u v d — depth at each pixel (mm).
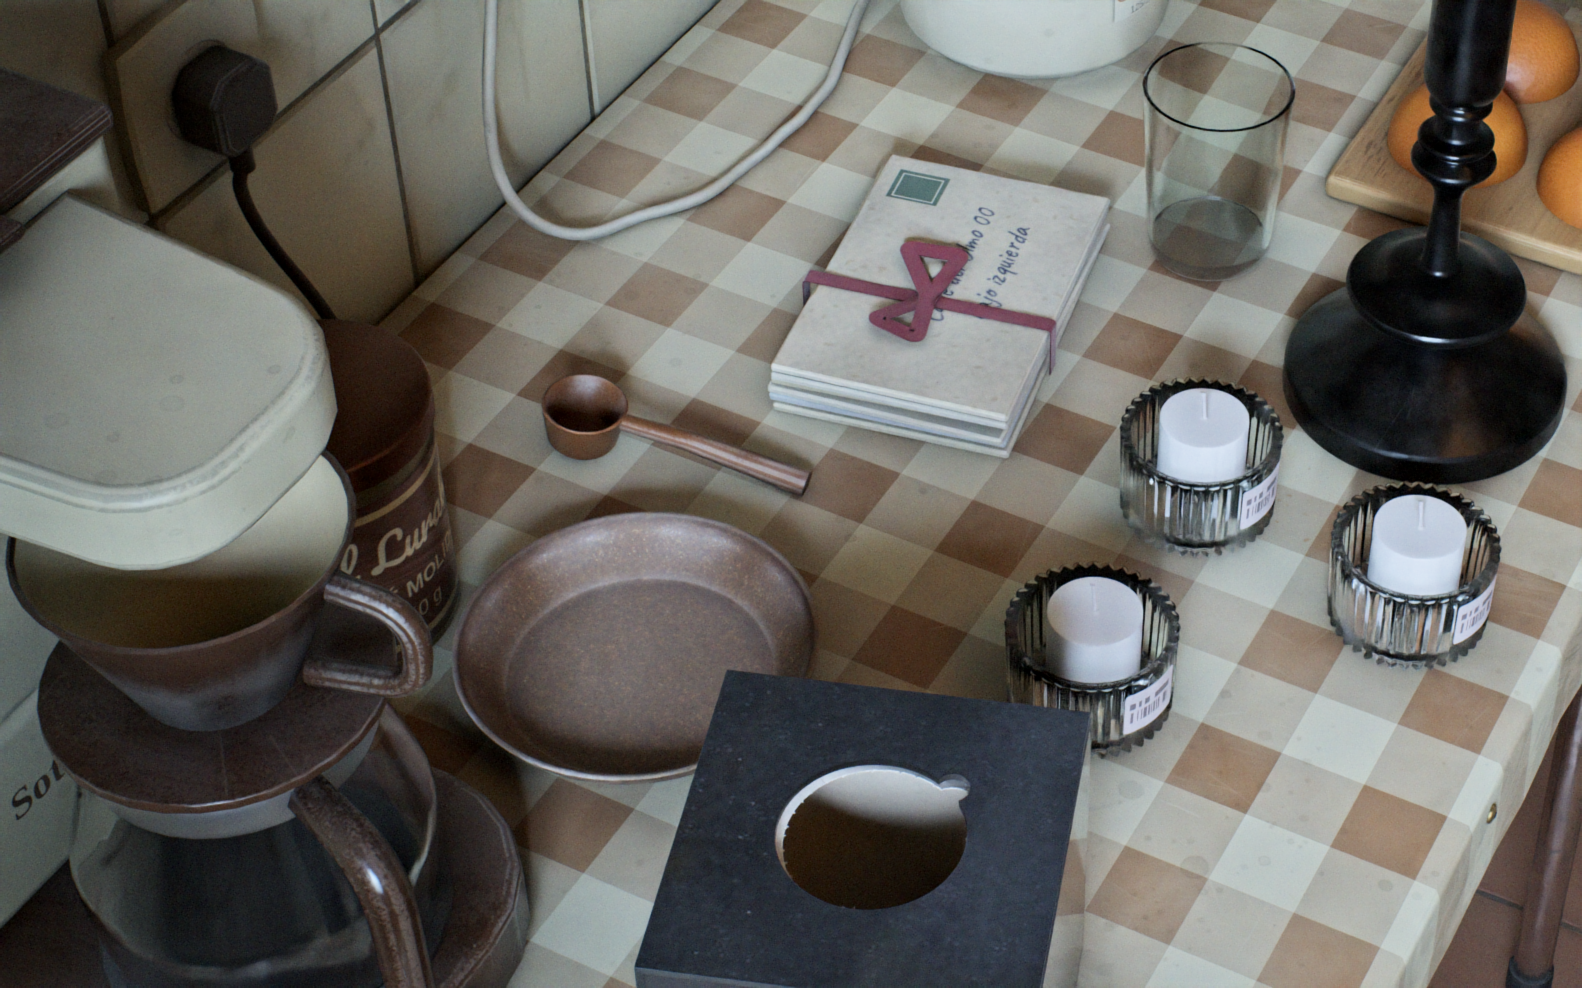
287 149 1266
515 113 1429
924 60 1542
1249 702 1209
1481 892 2096
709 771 999
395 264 1373
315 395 891
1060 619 1168
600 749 1172
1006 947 948
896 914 956
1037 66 1514
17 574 917
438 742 1178
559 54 1450
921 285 1356
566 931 1109
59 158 943
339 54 1279
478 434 1314
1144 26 1535
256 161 1248
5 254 925
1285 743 1193
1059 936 987
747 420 1327
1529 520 1296
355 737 958
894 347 1329
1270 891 1135
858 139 1488
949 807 1055
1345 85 1538
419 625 931
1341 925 1124
